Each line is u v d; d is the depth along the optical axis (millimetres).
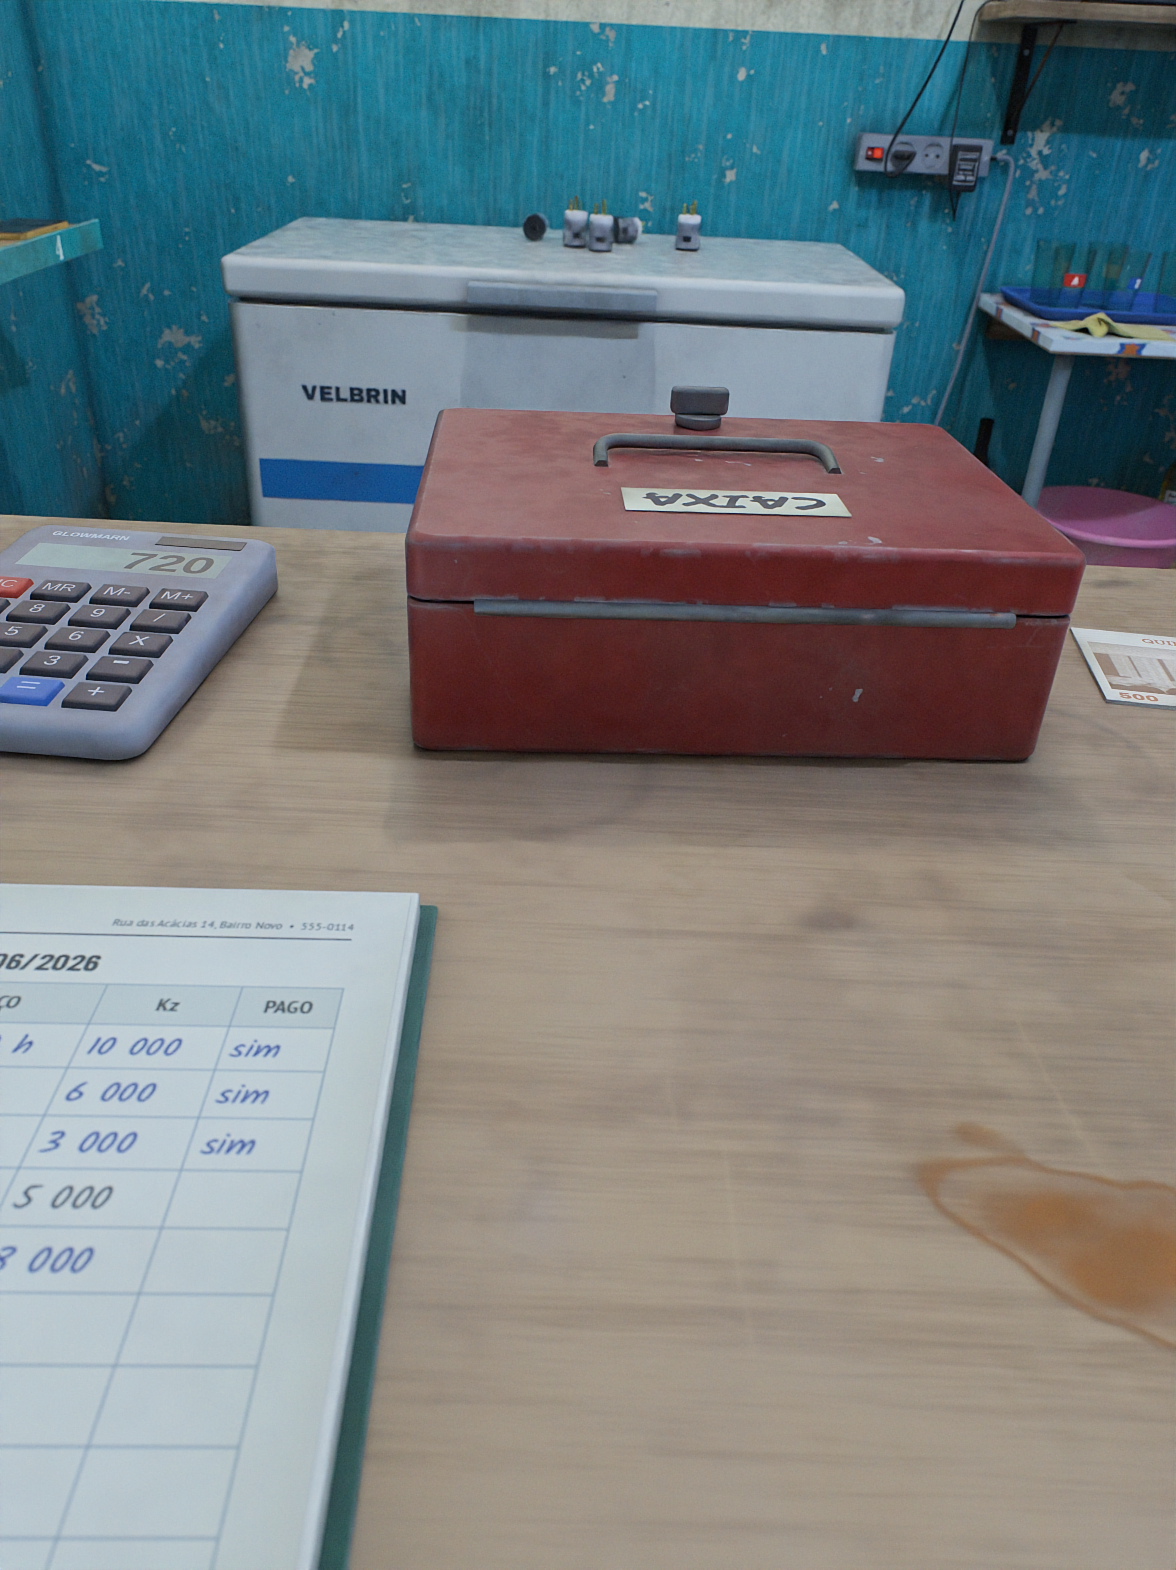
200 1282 196
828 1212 224
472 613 342
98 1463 170
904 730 368
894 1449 186
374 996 257
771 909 305
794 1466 183
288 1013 251
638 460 405
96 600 411
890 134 2036
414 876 311
